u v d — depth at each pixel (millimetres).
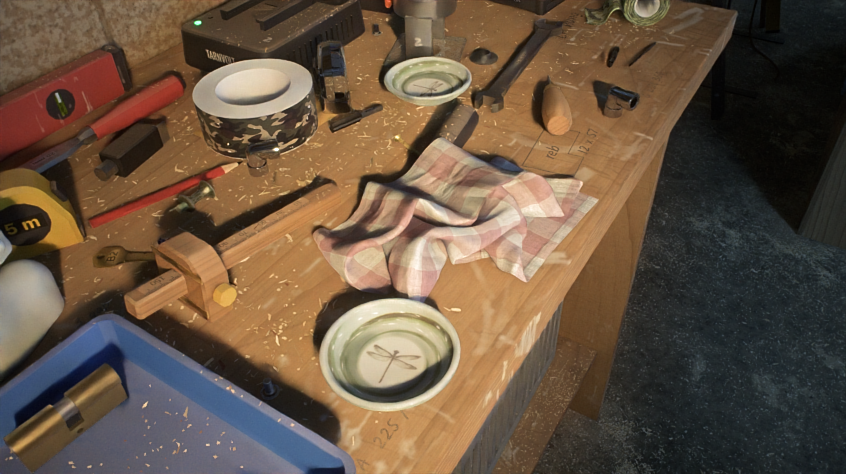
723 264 1836
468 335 505
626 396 1529
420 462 428
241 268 566
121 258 576
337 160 680
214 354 499
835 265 1820
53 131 731
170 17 866
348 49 863
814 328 1660
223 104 672
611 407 1509
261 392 467
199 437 443
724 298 1743
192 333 514
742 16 2993
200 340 509
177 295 509
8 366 484
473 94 769
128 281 559
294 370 486
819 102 2439
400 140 693
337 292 542
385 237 539
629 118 722
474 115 690
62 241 585
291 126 678
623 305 1243
